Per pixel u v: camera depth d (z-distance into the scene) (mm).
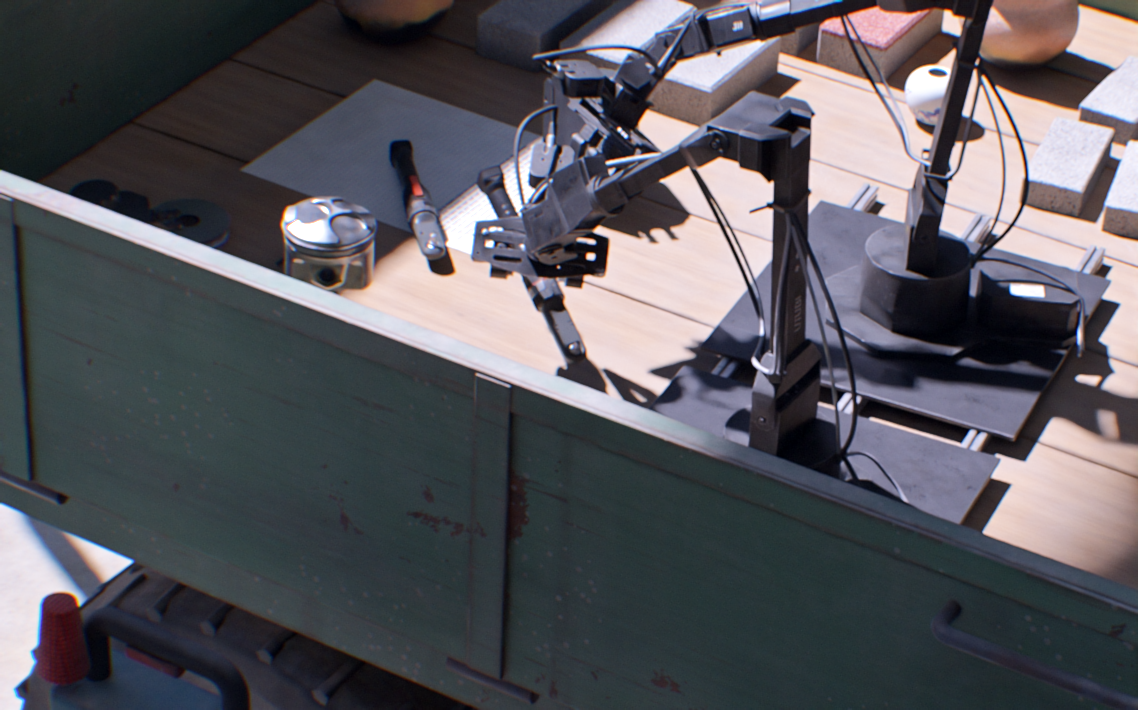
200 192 3739
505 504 2917
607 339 3539
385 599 3069
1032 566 2668
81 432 3171
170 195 3728
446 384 2880
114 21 3761
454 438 2917
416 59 4072
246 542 3128
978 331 3553
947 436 3433
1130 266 3777
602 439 2820
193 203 3673
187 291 2996
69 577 4473
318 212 3145
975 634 2728
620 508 2858
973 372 3496
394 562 3037
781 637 2840
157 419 3105
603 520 2876
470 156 3864
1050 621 2681
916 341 3524
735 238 3226
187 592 3420
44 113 3689
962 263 3534
